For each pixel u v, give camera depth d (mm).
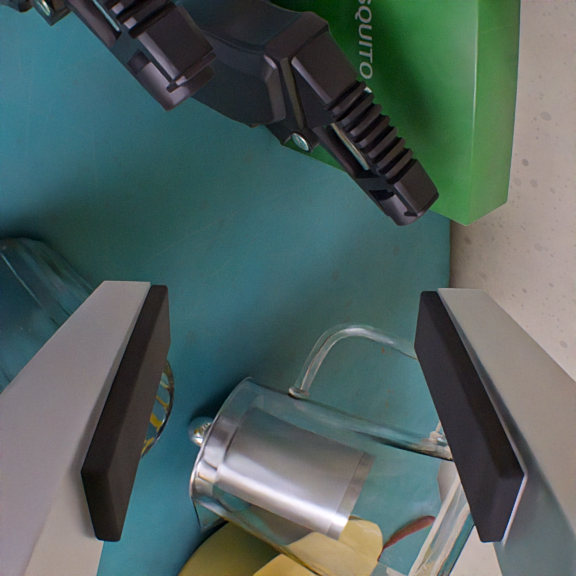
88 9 161
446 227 500
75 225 295
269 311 407
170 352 366
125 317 63
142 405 57
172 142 312
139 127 296
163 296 70
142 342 60
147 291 71
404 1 249
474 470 50
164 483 408
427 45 250
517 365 56
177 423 393
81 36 257
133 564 421
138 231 320
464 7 228
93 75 270
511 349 59
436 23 242
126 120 290
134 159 302
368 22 269
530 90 410
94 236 304
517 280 510
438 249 504
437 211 286
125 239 317
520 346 60
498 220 495
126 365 56
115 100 282
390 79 274
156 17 151
